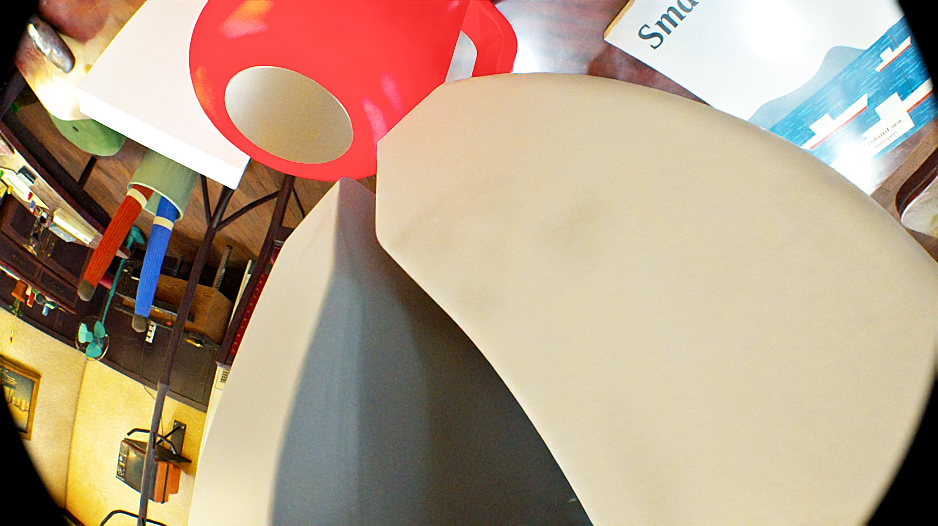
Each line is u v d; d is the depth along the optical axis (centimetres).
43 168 77.4
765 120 26.9
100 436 225.3
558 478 6.1
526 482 5.3
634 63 26.7
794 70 22.1
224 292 286.5
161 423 237.8
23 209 155.9
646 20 22.8
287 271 5.2
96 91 16.9
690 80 25.9
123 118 18.3
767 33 20.6
